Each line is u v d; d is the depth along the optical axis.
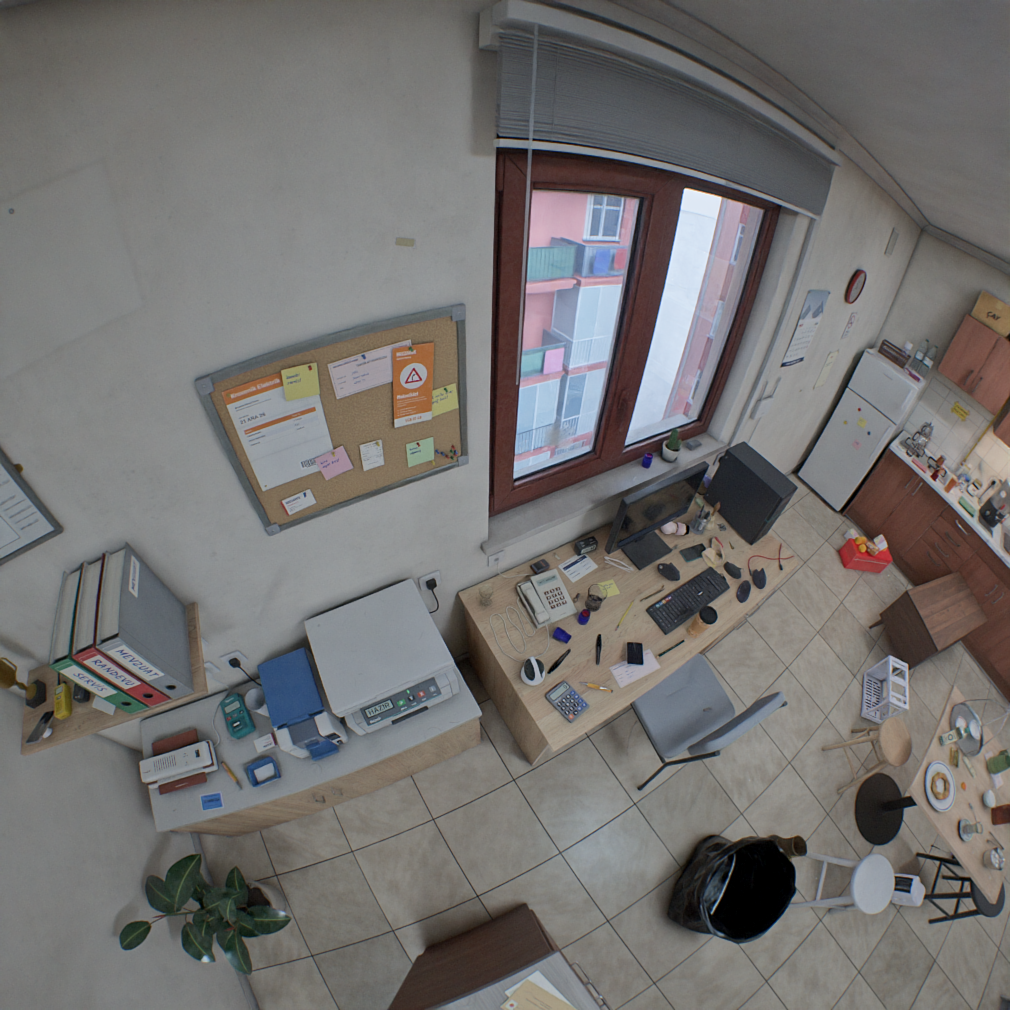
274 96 0.385
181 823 0.940
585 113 0.571
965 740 1.060
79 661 0.558
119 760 1.138
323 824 1.560
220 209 0.479
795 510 3.134
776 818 1.550
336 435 0.926
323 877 1.370
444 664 1.213
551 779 1.805
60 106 0.211
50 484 0.557
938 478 2.190
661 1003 0.949
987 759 0.960
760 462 1.800
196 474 0.787
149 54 0.235
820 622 2.385
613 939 1.217
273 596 1.176
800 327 1.703
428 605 1.671
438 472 1.176
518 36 0.416
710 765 1.811
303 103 0.418
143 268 0.462
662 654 1.514
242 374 0.703
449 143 0.589
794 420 2.564
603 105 0.562
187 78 0.291
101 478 0.638
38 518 0.565
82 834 0.712
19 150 0.211
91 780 0.906
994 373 1.568
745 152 0.755
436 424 1.061
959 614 1.797
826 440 2.995
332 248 0.642
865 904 0.859
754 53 0.528
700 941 1.152
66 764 0.821
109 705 0.744
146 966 0.575
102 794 0.922
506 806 1.707
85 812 0.785
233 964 0.730
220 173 0.434
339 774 1.187
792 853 1.254
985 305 1.478
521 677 1.439
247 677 1.379
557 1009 0.557
